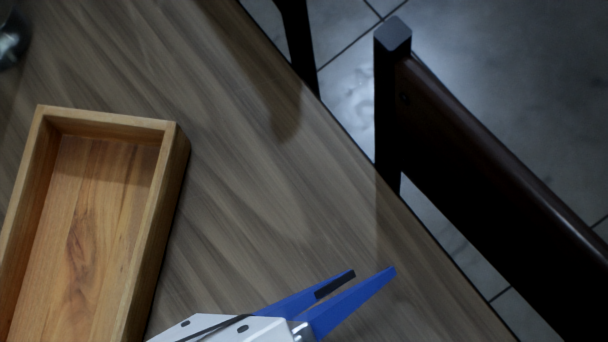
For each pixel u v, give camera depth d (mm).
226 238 652
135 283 610
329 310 359
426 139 553
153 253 635
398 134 603
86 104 714
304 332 343
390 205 618
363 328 606
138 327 636
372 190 624
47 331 670
